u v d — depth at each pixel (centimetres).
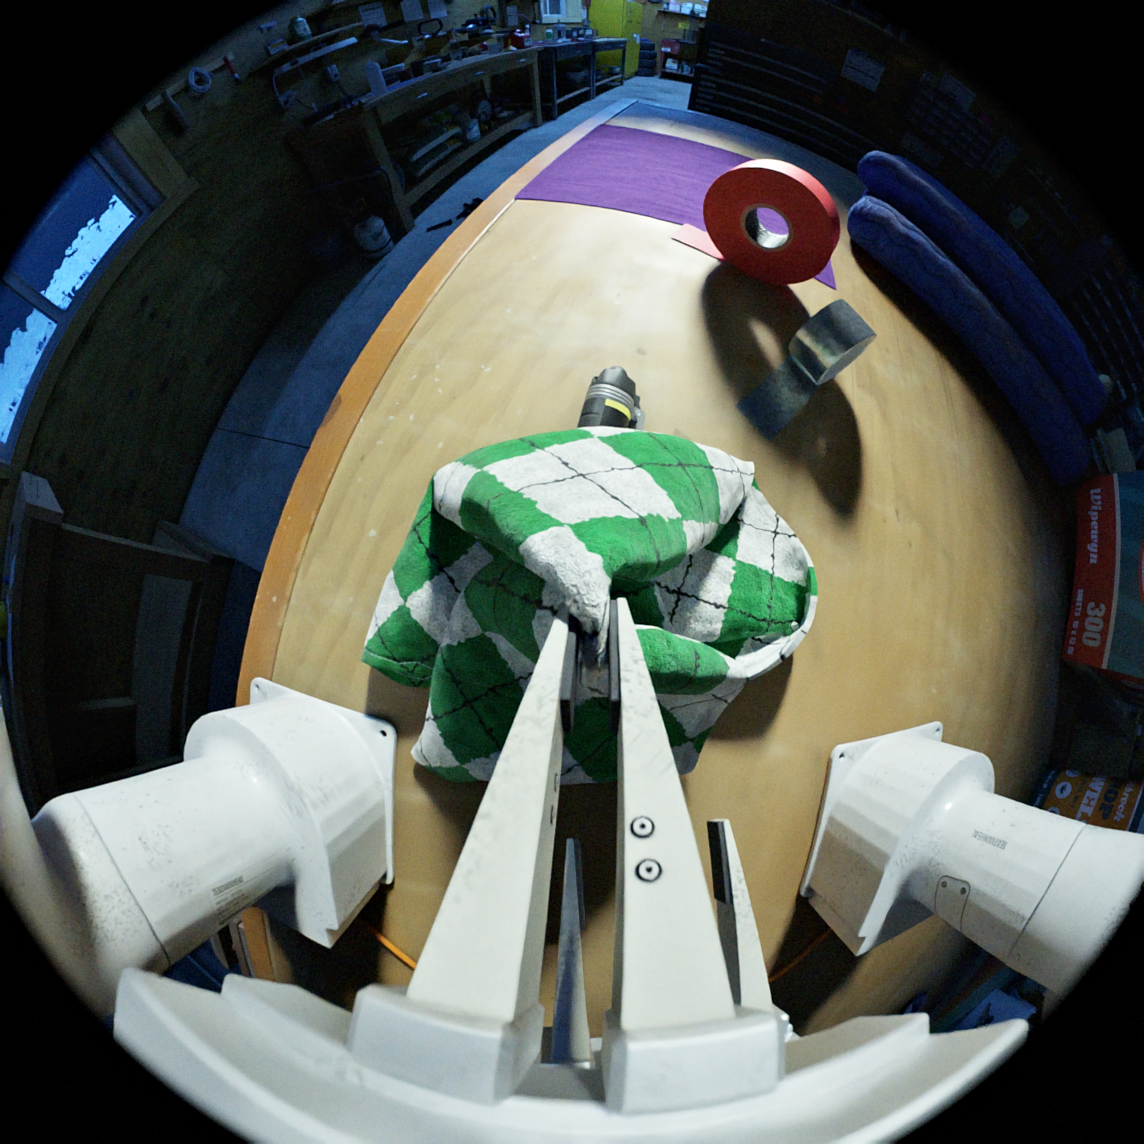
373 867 16.9
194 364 98.9
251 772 12.6
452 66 61.0
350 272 137.7
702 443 22.4
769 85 46.3
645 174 26.8
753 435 22.5
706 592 19.3
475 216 25.9
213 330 99.7
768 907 18.5
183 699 99.1
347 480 22.5
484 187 145.4
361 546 22.0
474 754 17.4
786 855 19.1
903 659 20.5
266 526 120.9
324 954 17.9
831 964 17.0
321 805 13.7
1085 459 14.3
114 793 5.2
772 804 19.7
